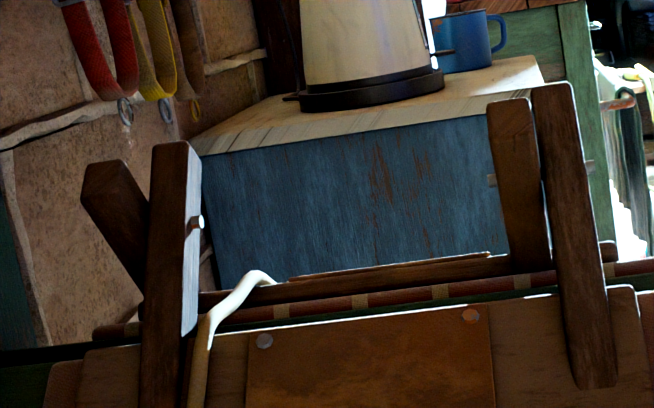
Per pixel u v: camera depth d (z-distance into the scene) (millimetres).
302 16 1308
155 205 640
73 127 956
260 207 1261
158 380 586
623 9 7797
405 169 1226
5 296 734
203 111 1350
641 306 573
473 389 541
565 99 612
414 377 554
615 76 2630
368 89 1256
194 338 608
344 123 1217
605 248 656
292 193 1251
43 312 840
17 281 754
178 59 1032
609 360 536
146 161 1125
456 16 1491
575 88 2267
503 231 1224
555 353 549
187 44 1105
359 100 1260
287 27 1608
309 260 1265
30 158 864
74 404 616
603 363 536
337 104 1270
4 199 813
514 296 641
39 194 871
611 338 542
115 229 625
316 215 1253
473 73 1459
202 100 1352
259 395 568
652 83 3433
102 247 980
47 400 623
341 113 1239
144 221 638
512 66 1465
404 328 575
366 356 569
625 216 3855
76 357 687
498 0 2243
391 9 1269
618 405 522
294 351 581
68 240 912
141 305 710
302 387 565
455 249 1237
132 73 904
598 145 2285
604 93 2669
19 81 862
